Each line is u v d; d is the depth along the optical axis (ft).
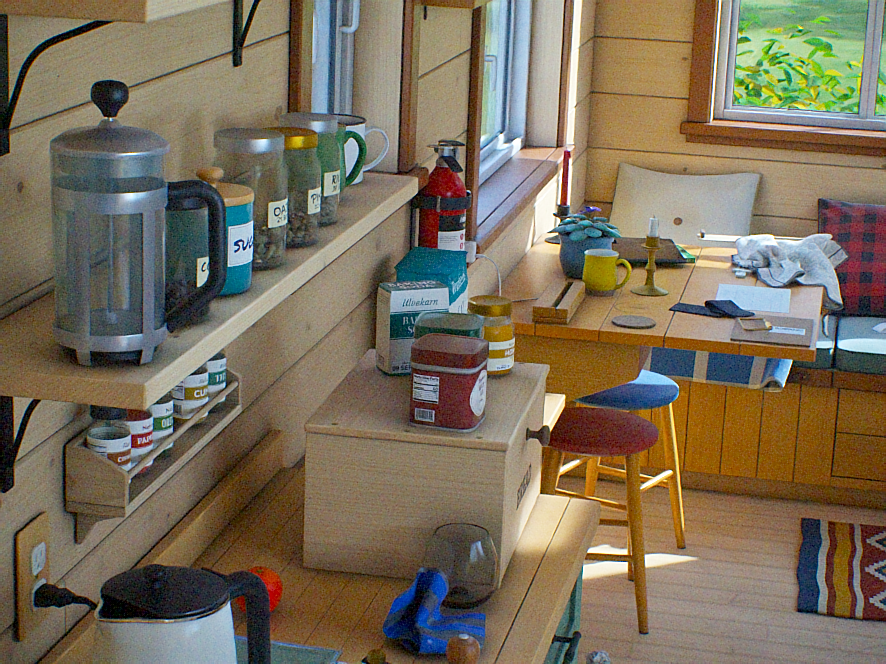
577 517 8.941
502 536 8.031
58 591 6.659
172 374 5.833
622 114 19.633
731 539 17.226
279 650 7.388
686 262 16.365
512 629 7.693
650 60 19.451
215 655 6.004
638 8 19.354
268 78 8.873
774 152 19.415
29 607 6.639
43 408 6.675
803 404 17.869
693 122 19.453
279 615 7.732
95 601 7.328
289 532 8.610
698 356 17.780
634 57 19.476
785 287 15.681
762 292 15.470
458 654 5.641
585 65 19.076
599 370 14.322
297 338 9.755
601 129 19.712
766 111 19.684
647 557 16.728
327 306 10.271
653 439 15.070
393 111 11.472
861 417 17.789
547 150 17.507
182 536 8.040
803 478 18.032
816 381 17.728
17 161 6.284
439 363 7.963
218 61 8.160
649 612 15.579
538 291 15.205
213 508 8.417
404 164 11.554
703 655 14.823
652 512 17.809
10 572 6.530
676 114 19.524
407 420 8.146
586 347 14.302
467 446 7.948
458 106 13.165
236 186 6.731
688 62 19.379
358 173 8.339
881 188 19.286
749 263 16.149
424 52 11.992
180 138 7.787
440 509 8.046
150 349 5.797
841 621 15.559
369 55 11.422
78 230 5.654
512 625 7.736
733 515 17.820
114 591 6.036
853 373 17.643
